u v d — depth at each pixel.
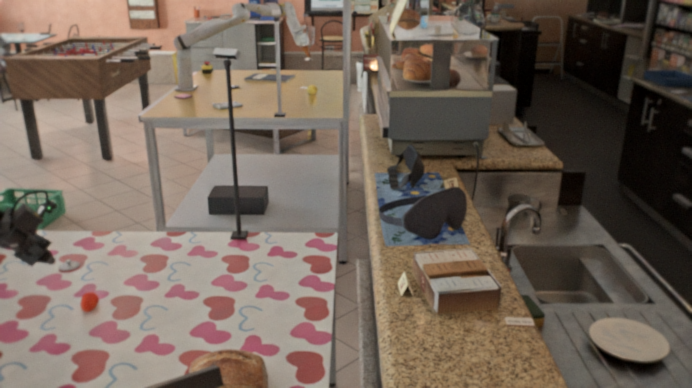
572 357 1.322
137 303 1.964
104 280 2.100
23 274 2.140
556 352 1.338
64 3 8.311
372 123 2.481
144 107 6.621
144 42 6.377
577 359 1.316
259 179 4.403
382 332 1.139
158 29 8.436
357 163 5.476
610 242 1.841
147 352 1.726
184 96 3.819
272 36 8.412
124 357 1.705
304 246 2.341
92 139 6.155
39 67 5.184
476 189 2.067
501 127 2.426
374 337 2.260
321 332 1.815
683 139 3.540
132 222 4.287
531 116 6.458
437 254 1.299
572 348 1.352
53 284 2.076
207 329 1.829
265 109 3.556
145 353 1.721
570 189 2.086
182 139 6.162
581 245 1.826
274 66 8.559
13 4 8.314
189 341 1.774
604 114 6.534
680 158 3.571
